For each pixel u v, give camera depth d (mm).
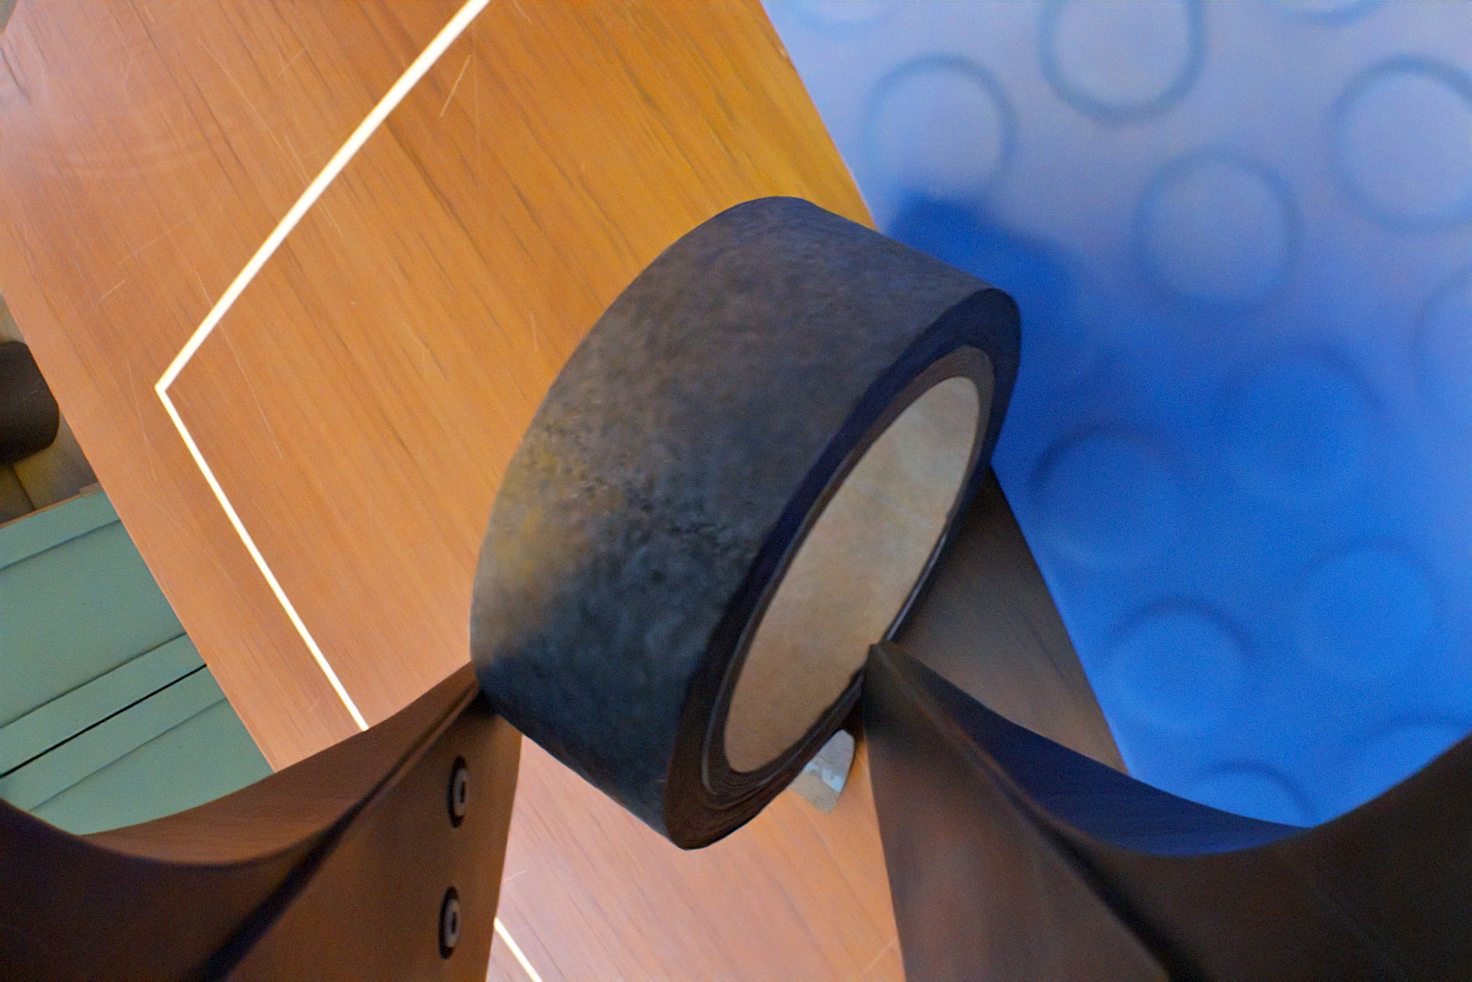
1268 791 150
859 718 182
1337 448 132
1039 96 135
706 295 105
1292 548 138
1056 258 141
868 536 155
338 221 200
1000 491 158
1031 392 149
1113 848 68
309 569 236
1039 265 143
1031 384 148
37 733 1249
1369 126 118
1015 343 134
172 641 1444
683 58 159
